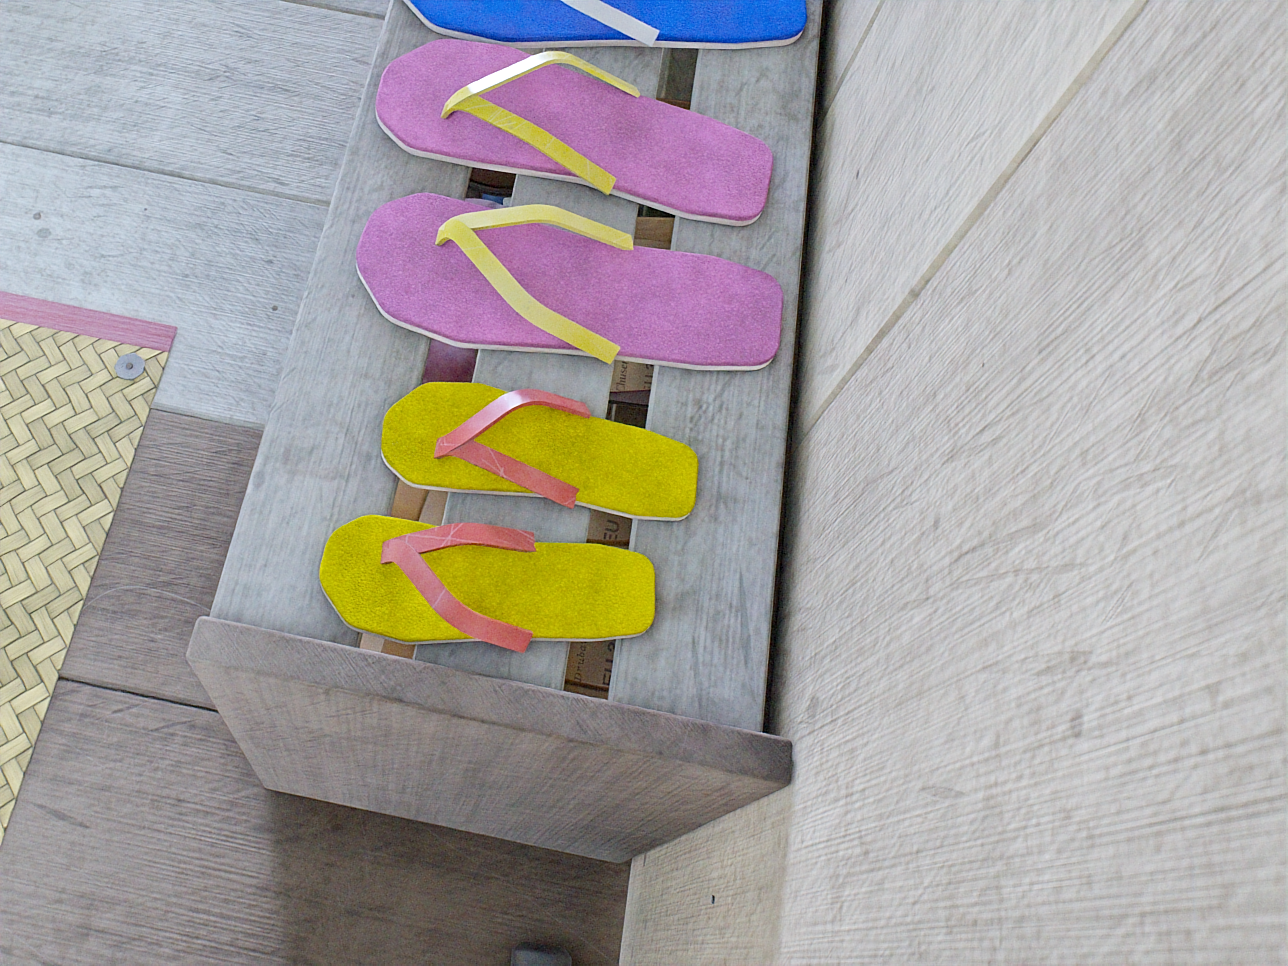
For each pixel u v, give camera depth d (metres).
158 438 1.260
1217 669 0.318
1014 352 0.484
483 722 0.658
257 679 0.670
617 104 0.855
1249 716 0.301
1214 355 0.347
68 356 1.292
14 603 1.174
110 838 1.090
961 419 0.525
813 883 0.593
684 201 0.823
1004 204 0.526
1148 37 0.426
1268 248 0.332
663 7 0.897
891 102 0.740
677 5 0.898
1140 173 0.412
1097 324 0.421
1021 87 0.537
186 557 1.207
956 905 0.438
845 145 0.832
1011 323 0.493
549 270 0.792
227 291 1.341
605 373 0.776
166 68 1.471
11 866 1.075
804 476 0.761
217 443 1.262
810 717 0.650
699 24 0.892
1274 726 0.292
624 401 0.973
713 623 0.709
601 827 0.921
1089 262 0.436
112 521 1.218
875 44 0.806
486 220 0.780
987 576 0.467
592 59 0.889
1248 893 0.289
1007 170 0.536
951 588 0.499
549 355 0.779
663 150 0.840
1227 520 0.326
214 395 1.286
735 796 0.704
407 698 0.659
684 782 0.696
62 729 1.128
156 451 1.254
